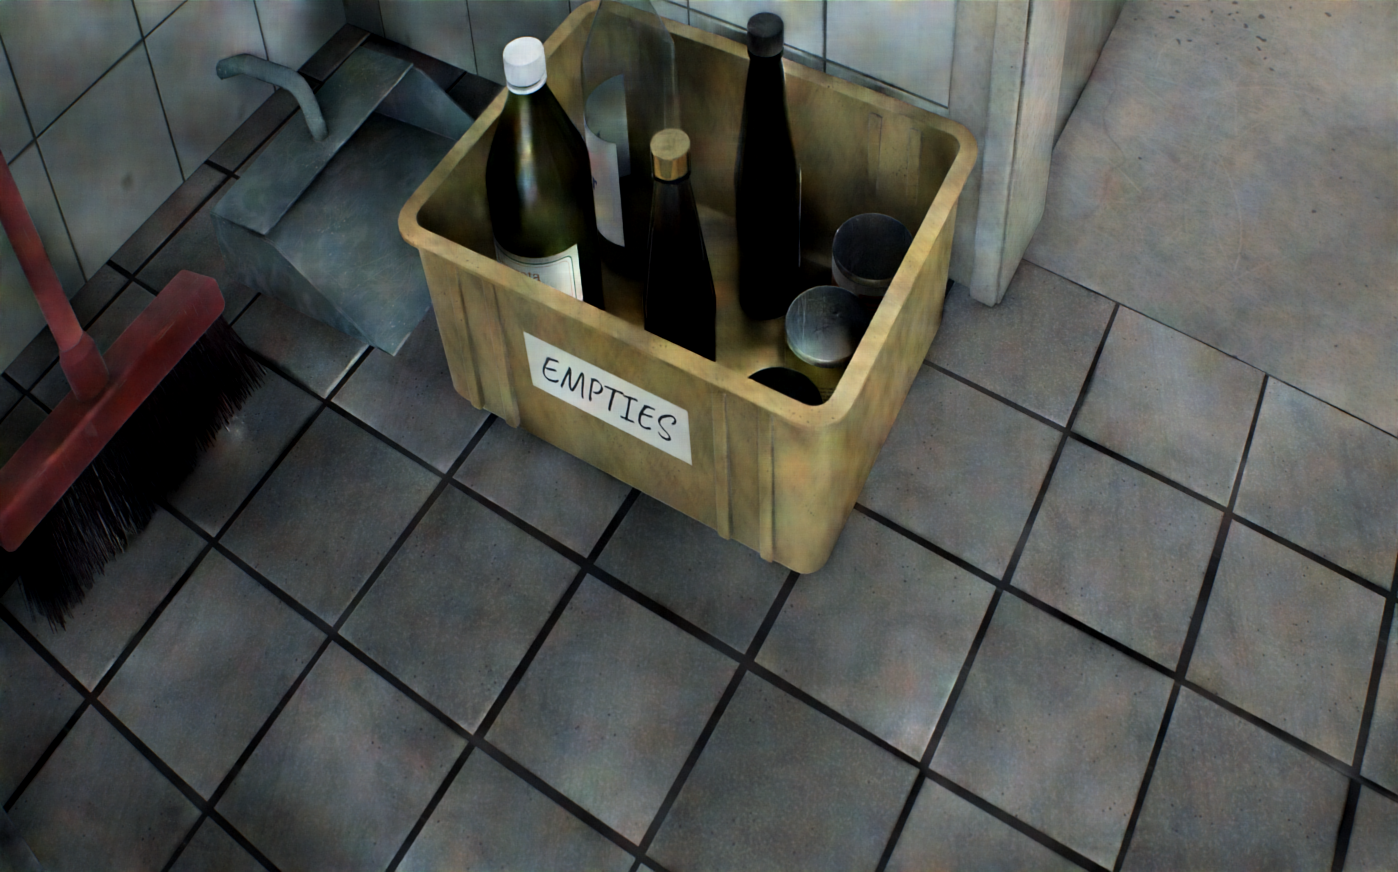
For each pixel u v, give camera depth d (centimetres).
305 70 148.0
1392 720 91.9
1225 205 126.5
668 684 98.0
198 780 94.6
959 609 100.5
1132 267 121.6
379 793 93.5
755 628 100.6
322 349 120.5
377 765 94.9
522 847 90.7
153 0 125.5
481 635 101.2
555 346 102.8
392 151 137.0
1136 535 103.6
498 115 112.4
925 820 90.4
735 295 120.8
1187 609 99.2
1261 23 145.4
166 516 109.7
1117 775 91.3
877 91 114.2
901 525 105.6
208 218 133.3
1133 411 111.2
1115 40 143.6
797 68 114.0
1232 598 99.6
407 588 104.1
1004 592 101.1
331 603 103.7
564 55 119.3
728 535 103.6
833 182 117.5
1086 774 91.5
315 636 101.8
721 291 121.2
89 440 100.9
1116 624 98.8
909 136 110.3
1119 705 94.6
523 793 93.2
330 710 97.8
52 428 100.8
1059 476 107.5
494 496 109.4
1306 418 109.8
